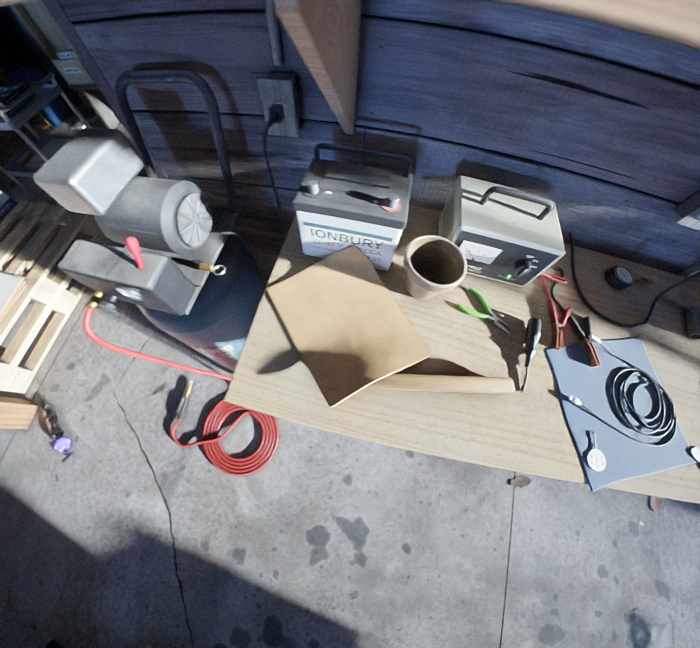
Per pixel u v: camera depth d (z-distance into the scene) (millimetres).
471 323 507
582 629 884
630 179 435
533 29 305
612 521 1045
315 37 211
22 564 988
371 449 1223
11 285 1256
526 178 510
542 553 1013
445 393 455
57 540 1037
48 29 1946
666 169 395
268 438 1247
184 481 1162
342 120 440
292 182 698
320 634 921
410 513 1107
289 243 586
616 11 92
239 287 688
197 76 430
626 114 351
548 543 1028
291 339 498
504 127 435
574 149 426
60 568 991
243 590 986
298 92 473
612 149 402
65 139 1475
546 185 508
